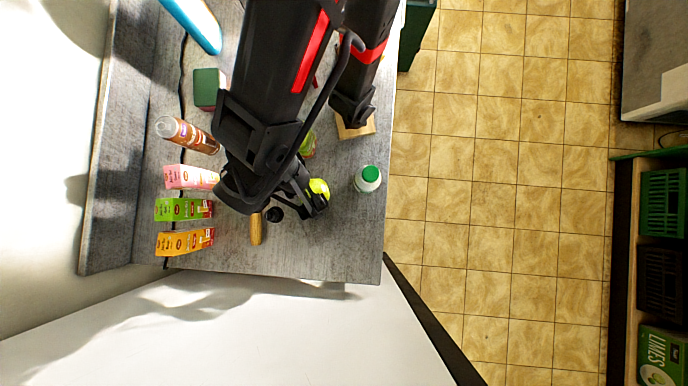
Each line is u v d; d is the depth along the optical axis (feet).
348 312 1.501
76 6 1.284
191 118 1.698
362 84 1.016
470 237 4.477
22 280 1.158
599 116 4.519
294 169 1.006
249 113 0.585
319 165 1.669
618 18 4.583
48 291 1.264
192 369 0.909
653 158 4.084
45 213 1.225
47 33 1.176
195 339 1.096
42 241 1.222
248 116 0.591
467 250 4.469
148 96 1.695
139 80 1.615
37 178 1.183
